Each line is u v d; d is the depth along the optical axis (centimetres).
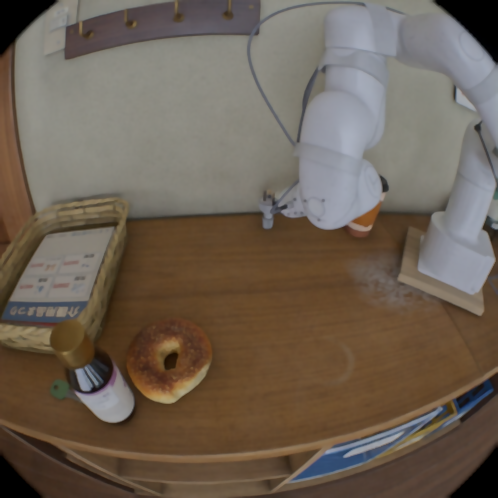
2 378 24.4
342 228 55.7
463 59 15.0
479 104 17.8
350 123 26.3
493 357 28.8
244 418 26.2
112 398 21.1
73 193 52.0
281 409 27.1
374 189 34.3
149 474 47.6
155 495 72.0
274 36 39.1
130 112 44.7
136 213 57.3
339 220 33.3
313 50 41.1
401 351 32.4
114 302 38.2
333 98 26.2
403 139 52.9
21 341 27.4
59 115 41.5
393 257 48.7
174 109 45.8
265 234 52.9
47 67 34.5
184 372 28.0
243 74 43.4
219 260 46.6
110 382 20.6
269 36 39.1
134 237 51.2
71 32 30.3
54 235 47.5
